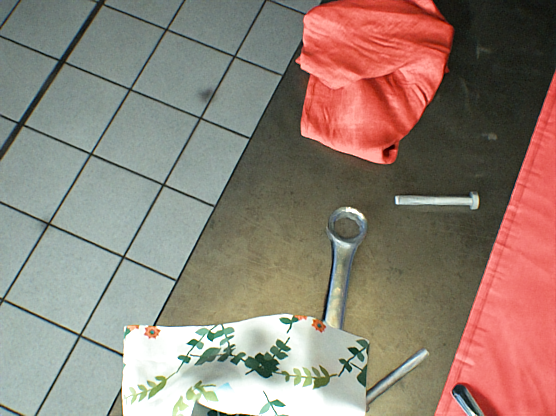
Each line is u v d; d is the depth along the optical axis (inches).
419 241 31.72
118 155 72.26
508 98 34.52
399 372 29.19
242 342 28.41
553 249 31.72
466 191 32.67
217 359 28.05
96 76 75.62
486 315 30.54
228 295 30.59
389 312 30.51
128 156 72.25
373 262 31.31
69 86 75.02
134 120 73.76
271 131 33.53
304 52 34.32
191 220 69.91
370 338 30.08
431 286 30.98
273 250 31.39
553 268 31.40
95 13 78.50
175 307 30.34
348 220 32.00
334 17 34.59
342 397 27.49
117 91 74.95
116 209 70.12
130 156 72.26
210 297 30.54
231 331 29.47
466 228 32.01
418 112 33.83
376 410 29.01
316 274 31.04
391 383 29.07
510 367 29.76
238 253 31.29
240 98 75.05
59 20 78.01
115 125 73.49
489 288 30.98
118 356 64.91
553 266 31.43
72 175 71.33
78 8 78.64
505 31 35.94
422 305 30.66
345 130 33.20
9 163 71.62
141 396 28.08
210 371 27.19
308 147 33.27
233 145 73.02
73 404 63.27
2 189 70.58
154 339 29.43
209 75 75.96
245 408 26.52
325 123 33.51
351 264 30.84
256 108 74.66
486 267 31.33
